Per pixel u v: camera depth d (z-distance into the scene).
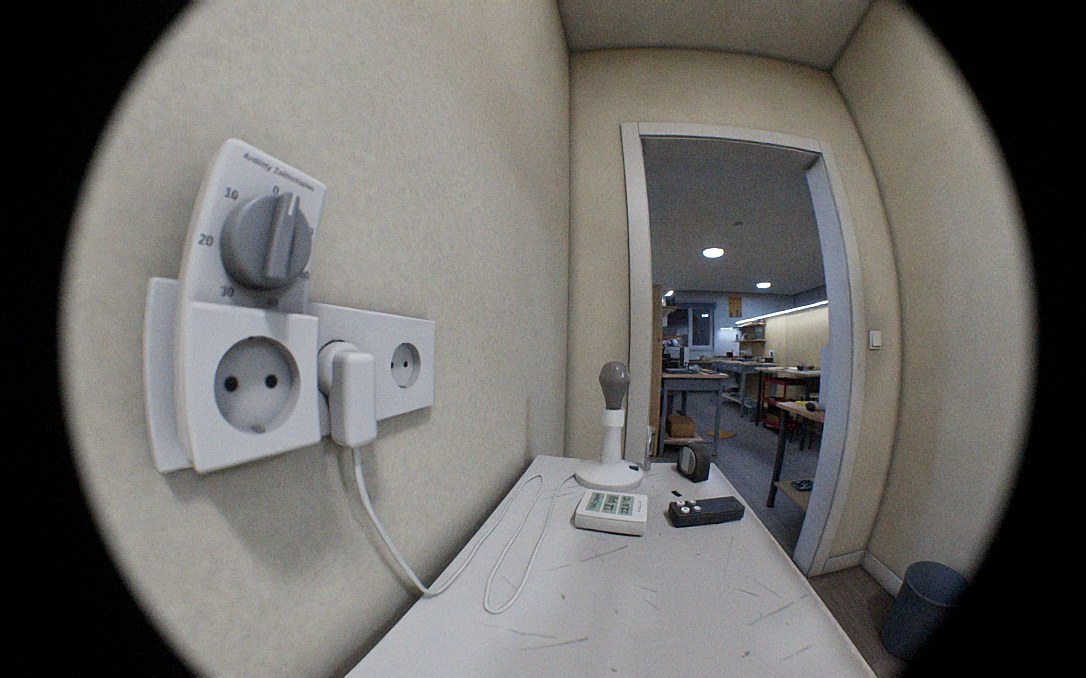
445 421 0.302
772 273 4.989
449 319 0.311
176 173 0.054
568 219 1.094
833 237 0.893
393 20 0.150
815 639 0.101
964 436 0.362
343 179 0.157
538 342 0.686
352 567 0.151
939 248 0.495
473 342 0.368
